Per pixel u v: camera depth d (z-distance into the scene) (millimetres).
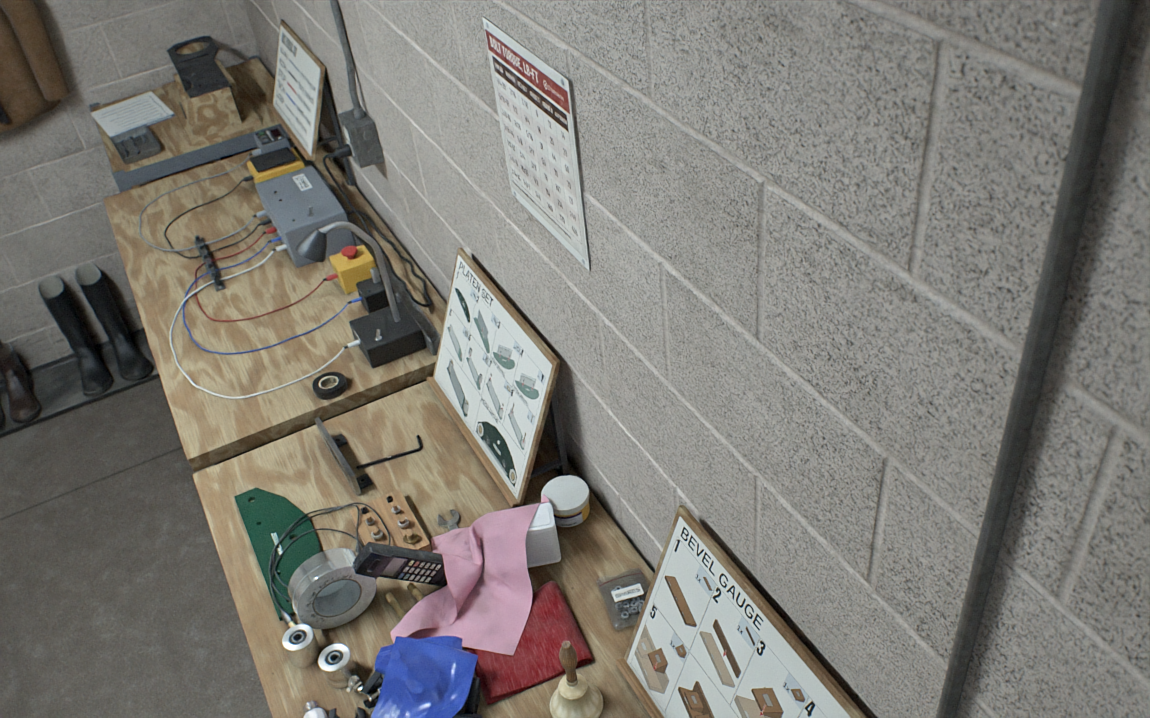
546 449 1983
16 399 3666
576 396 1770
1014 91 648
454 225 2079
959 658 939
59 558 3130
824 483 1080
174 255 2684
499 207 1747
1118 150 594
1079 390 702
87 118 3484
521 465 1848
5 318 3729
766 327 1061
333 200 2596
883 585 1053
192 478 3343
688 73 1004
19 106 3279
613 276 1394
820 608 1211
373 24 2032
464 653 1575
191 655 2803
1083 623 793
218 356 2325
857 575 1100
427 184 2149
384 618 1715
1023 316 720
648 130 1129
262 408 2168
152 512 3242
